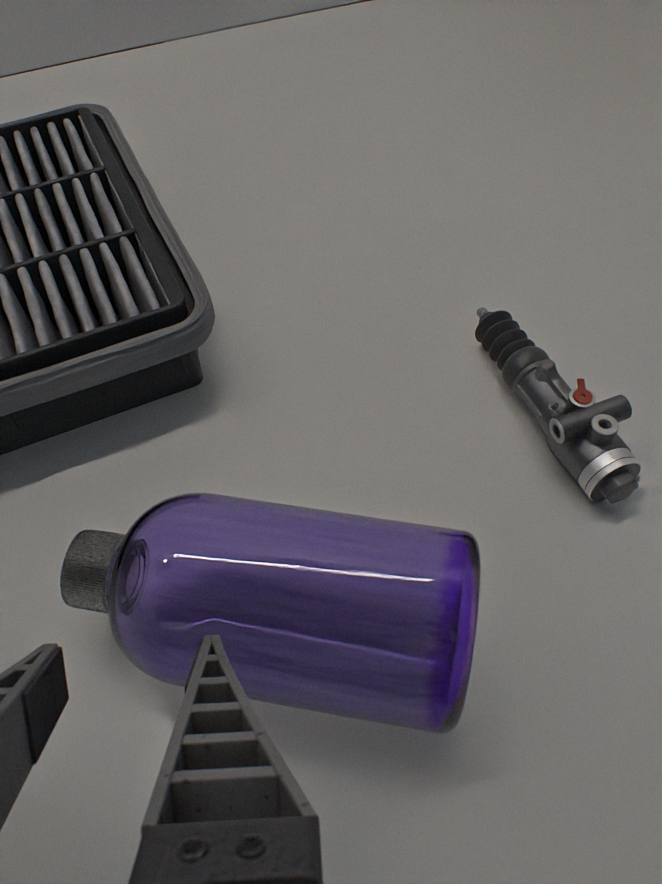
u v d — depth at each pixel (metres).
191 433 0.318
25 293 0.309
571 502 0.292
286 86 0.500
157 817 0.114
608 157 0.439
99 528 0.290
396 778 0.231
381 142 0.454
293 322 0.358
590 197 0.414
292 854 0.105
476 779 0.230
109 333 0.290
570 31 0.542
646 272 0.374
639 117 0.466
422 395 0.328
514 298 0.365
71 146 0.398
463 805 0.226
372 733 0.240
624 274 0.374
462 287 0.371
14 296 0.321
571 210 0.407
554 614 0.263
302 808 0.114
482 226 0.400
